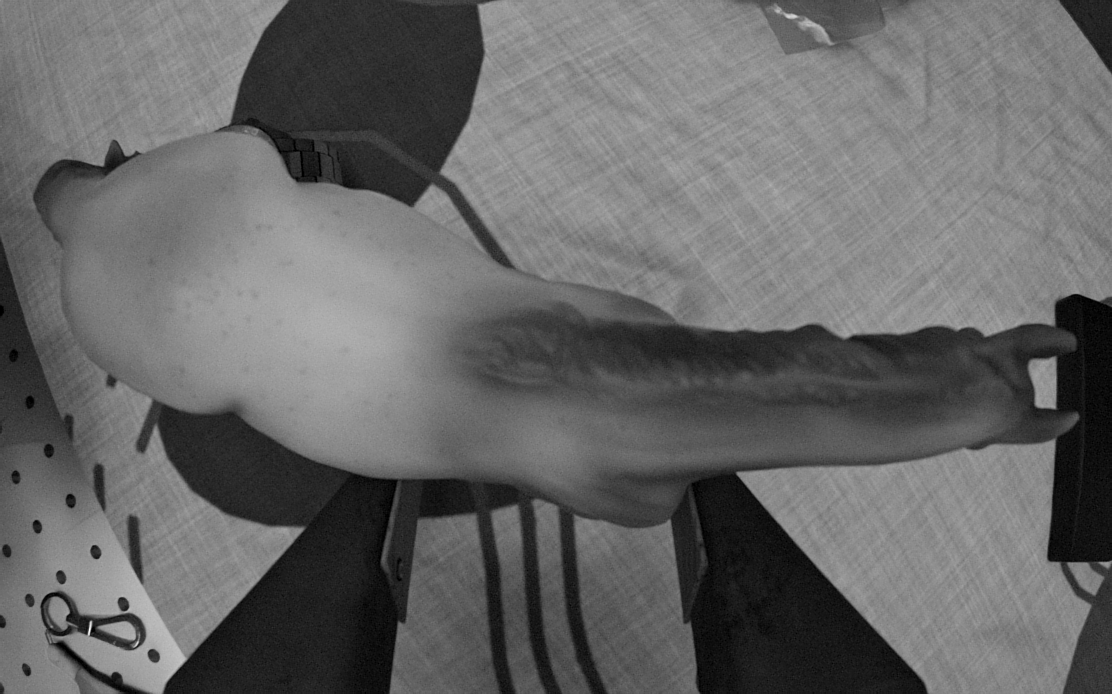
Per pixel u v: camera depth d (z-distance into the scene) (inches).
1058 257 13.12
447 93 11.91
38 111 10.86
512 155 11.80
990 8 14.65
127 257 3.84
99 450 9.82
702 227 11.96
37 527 9.52
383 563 4.70
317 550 4.66
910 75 13.51
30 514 9.40
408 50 12.02
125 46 11.38
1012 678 10.90
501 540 10.45
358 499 5.12
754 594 4.41
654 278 11.64
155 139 11.06
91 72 11.17
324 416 4.21
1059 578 11.49
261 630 4.03
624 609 10.44
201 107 11.30
